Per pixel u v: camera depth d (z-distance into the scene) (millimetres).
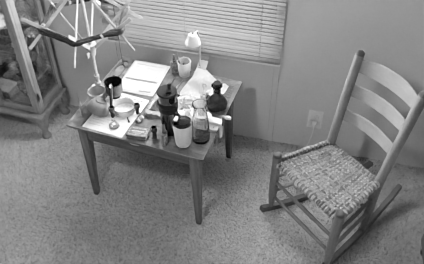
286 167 2348
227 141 2817
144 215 2627
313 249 2471
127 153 2948
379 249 2468
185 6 2533
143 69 2654
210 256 2444
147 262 2422
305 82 2676
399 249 2474
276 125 2932
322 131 2873
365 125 2290
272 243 2503
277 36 2491
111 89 2345
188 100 2399
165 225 2578
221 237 2529
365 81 2576
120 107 2441
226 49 2637
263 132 2995
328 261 2314
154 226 2578
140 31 2684
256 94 2816
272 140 3020
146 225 2579
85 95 3173
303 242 2501
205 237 2525
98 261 2426
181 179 2802
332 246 2223
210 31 2565
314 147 2417
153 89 2533
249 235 2532
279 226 2573
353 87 2264
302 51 2553
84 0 2361
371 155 2899
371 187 2237
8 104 2937
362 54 2166
